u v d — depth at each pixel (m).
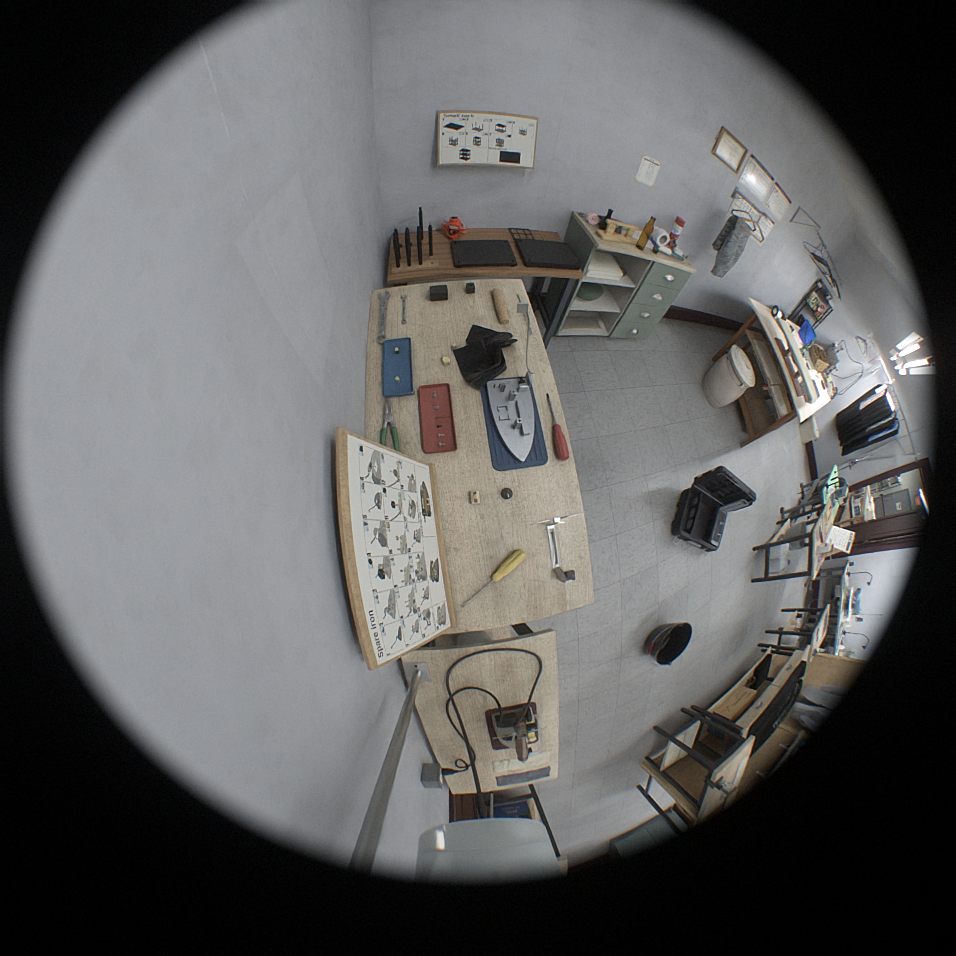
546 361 0.924
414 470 0.696
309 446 0.424
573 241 1.402
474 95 0.608
